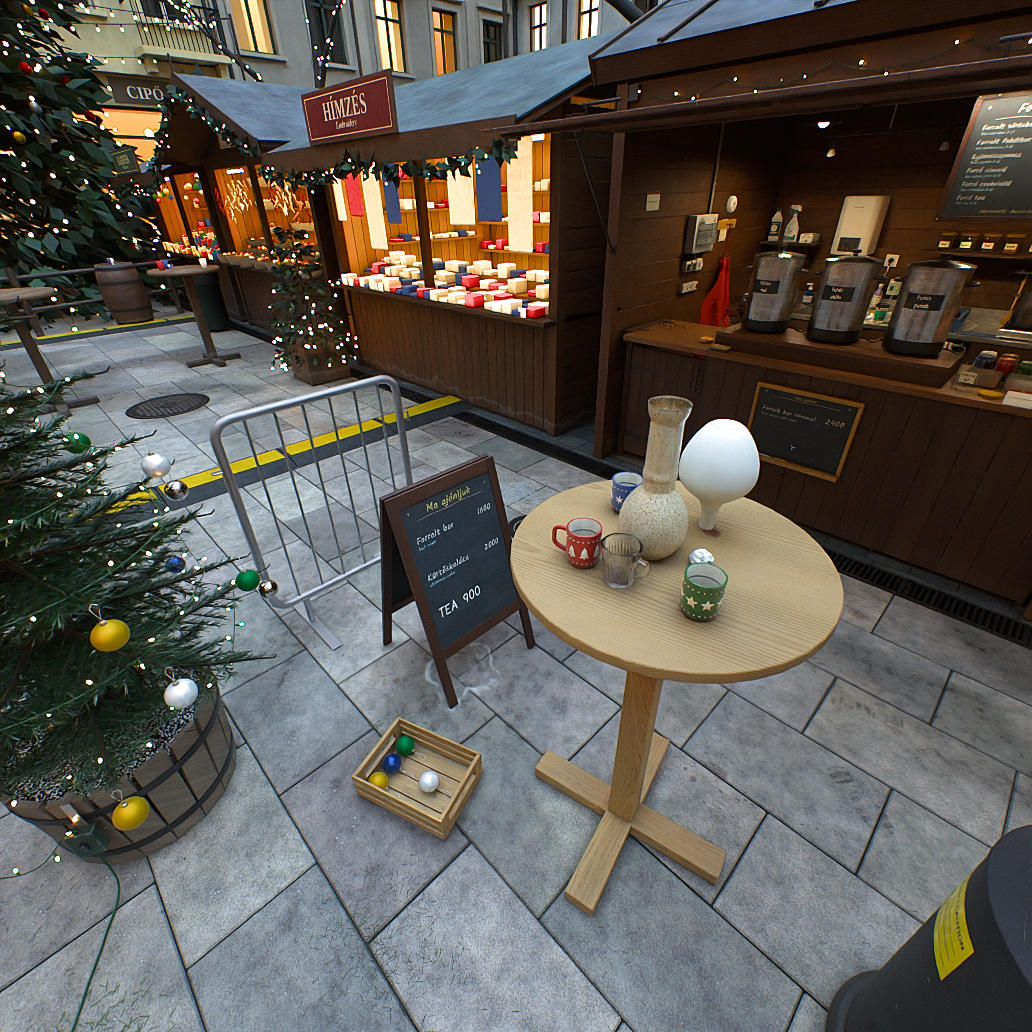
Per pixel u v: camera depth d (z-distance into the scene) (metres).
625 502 1.103
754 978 1.375
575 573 1.091
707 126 3.459
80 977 1.405
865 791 1.792
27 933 1.492
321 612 2.621
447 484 1.938
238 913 1.524
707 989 1.358
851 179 4.076
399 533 1.830
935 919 1.001
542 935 1.464
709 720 2.044
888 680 2.192
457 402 5.071
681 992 1.354
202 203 10.311
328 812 1.768
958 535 2.610
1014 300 3.648
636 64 2.728
